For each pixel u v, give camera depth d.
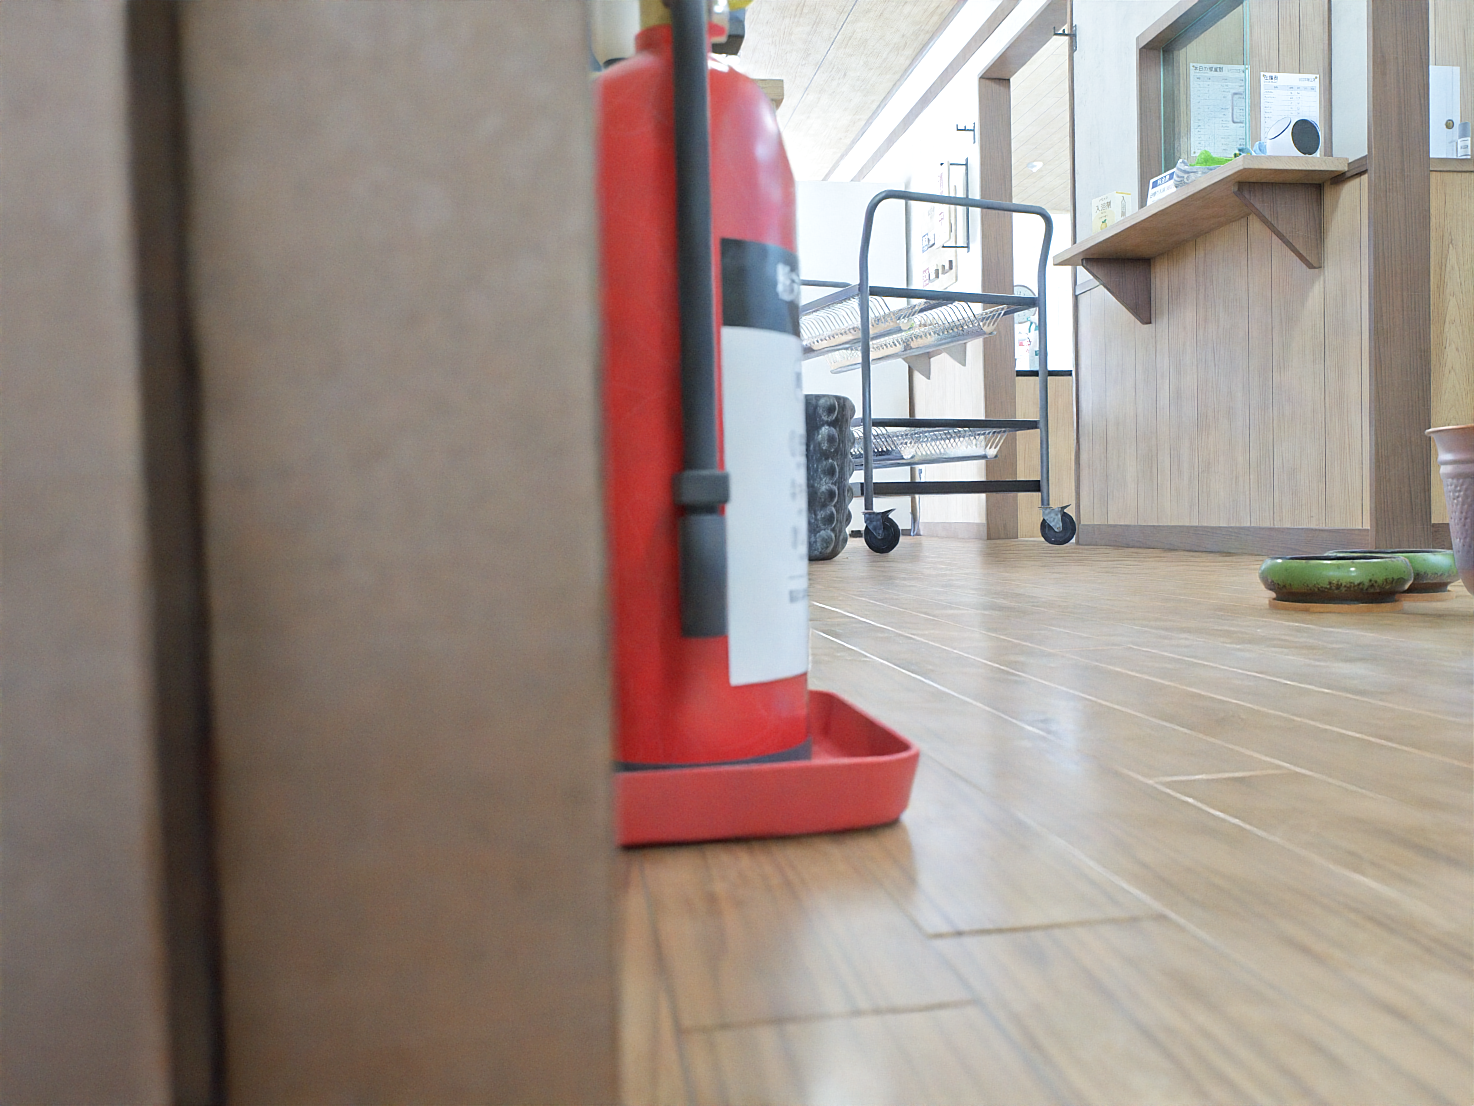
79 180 0.152
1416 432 2.558
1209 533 3.214
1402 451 2.554
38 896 0.154
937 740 0.709
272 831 0.178
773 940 0.385
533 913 0.185
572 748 0.185
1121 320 3.693
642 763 0.535
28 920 0.154
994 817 0.529
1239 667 0.986
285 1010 0.179
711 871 0.461
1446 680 0.889
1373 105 2.516
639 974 0.360
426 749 0.181
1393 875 0.436
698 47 0.504
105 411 0.153
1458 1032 0.307
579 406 0.183
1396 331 2.542
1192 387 3.290
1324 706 0.792
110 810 0.155
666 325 0.525
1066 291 8.684
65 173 0.152
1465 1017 0.316
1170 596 1.744
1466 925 0.384
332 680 0.178
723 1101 0.281
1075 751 0.668
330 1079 0.180
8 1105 0.154
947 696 0.875
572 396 0.183
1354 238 2.604
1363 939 0.373
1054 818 0.526
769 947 0.379
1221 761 0.632
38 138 0.151
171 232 0.169
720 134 0.529
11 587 0.152
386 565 0.179
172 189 0.170
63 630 0.153
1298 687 0.875
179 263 0.172
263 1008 0.178
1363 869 0.444
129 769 0.155
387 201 0.178
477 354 0.180
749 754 0.540
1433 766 0.609
